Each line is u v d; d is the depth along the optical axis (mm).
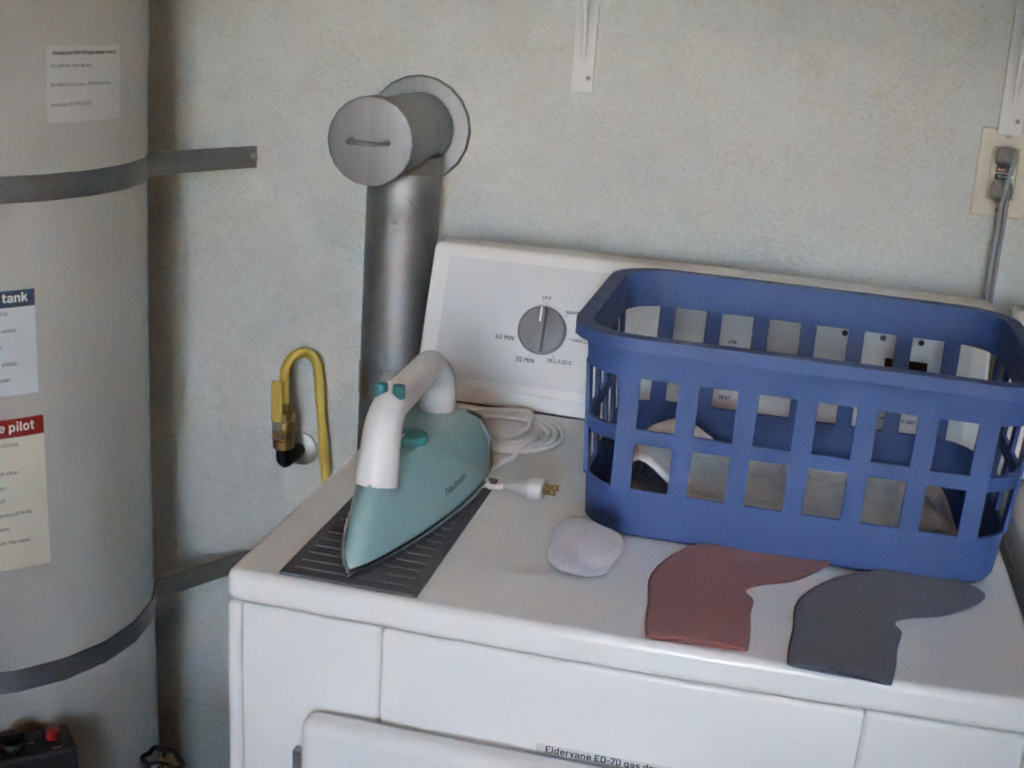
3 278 1444
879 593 1098
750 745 999
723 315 1499
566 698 1028
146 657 1806
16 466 1517
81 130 1469
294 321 1873
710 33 1615
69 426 1556
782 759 996
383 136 1543
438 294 1575
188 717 2129
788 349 1480
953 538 1114
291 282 1857
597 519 1207
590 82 1665
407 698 1065
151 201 1876
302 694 1090
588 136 1692
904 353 1377
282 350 1891
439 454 1177
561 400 1535
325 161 1792
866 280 1654
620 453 1166
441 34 1701
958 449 1371
